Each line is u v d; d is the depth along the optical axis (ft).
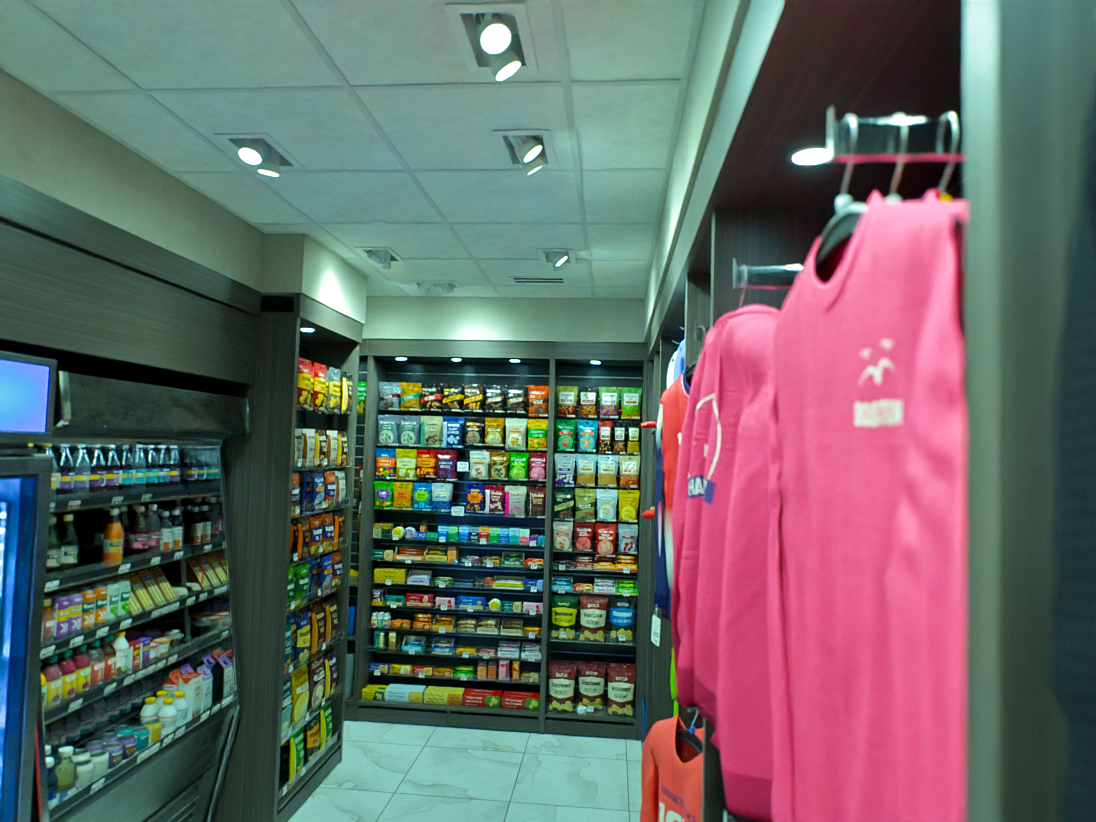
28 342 7.009
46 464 7.138
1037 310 1.373
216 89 6.821
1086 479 1.061
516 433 16.192
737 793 3.493
